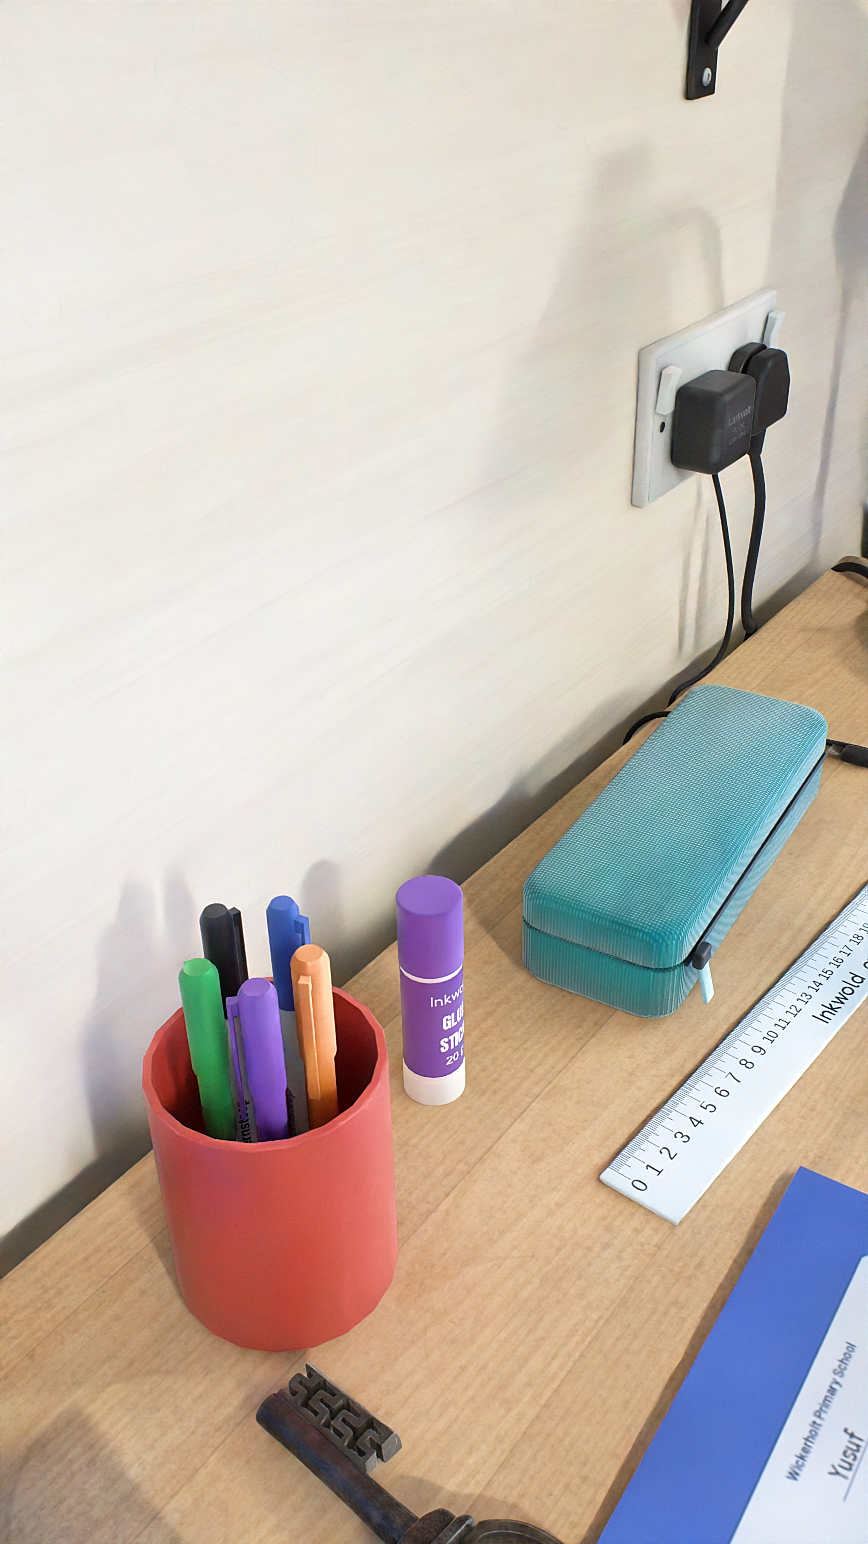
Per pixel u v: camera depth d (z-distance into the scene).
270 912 0.434
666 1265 0.498
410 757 0.673
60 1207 0.565
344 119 0.504
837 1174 0.531
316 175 0.502
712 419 0.744
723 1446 0.437
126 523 0.480
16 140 0.401
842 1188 0.520
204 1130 0.498
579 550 0.744
